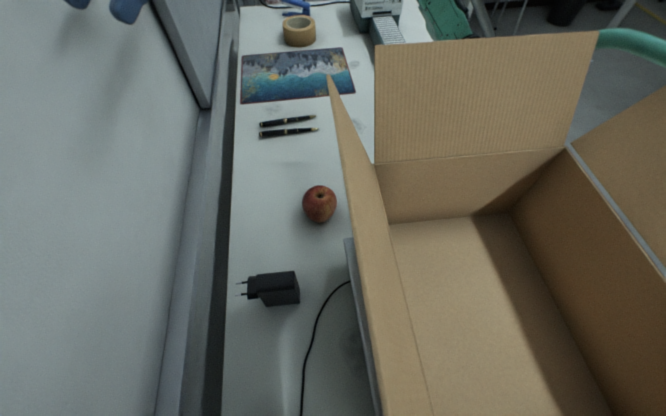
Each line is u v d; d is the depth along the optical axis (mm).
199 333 535
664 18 2695
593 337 377
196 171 583
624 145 342
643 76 2215
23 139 245
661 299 296
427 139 368
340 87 840
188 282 461
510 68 338
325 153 704
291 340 480
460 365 391
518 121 369
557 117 371
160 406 373
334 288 527
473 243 488
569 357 396
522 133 377
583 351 394
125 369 331
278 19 1058
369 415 426
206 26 733
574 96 361
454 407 366
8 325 215
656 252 301
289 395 439
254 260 556
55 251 261
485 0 2718
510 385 378
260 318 499
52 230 261
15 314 221
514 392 374
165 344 413
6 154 229
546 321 421
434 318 423
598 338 370
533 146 387
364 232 198
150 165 440
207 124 657
